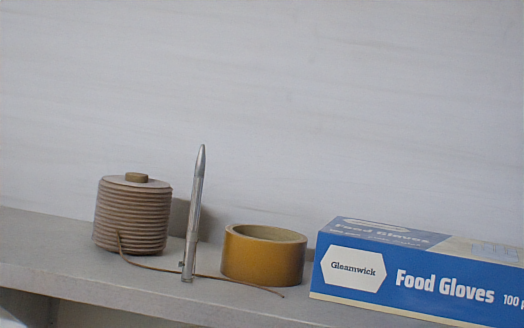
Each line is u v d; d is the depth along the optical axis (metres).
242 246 0.910
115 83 1.100
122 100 1.100
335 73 1.039
